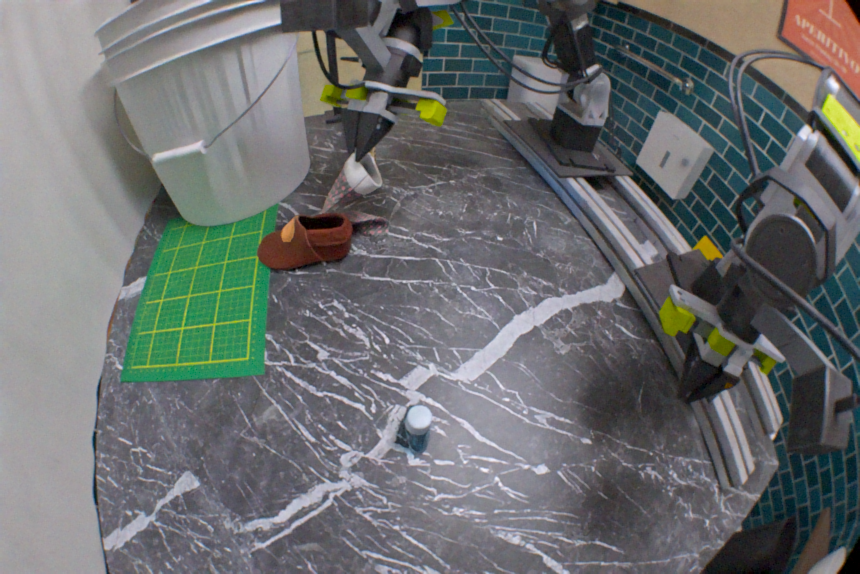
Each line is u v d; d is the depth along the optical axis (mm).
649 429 266
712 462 224
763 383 240
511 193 498
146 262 395
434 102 297
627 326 349
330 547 208
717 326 175
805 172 77
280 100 366
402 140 592
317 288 375
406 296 372
